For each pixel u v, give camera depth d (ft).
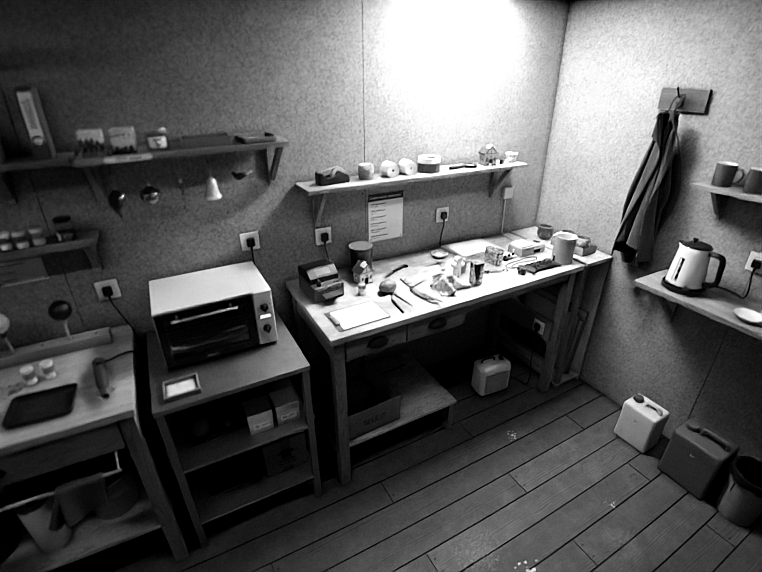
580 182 8.025
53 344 5.170
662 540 5.820
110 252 5.430
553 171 8.524
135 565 5.540
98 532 5.130
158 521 5.294
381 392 7.463
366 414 6.582
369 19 5.834
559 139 8.224
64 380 4.776
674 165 6.351
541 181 8.822
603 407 8.293
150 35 4.720
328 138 6.250
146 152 4.592
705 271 5.885
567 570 5.496
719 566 5.449
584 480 6.779
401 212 7.408
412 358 8.563
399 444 7.510
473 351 10.032
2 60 4.172
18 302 5.124
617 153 7.236
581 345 8.785
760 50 5.151
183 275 5.821
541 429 7.797
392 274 7.048
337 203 6.750
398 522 6.168
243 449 5.452
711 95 5.775
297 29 5.447
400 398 7.505
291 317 7.185
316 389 7.547
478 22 6.656
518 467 7.045
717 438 6.196
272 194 6.181
